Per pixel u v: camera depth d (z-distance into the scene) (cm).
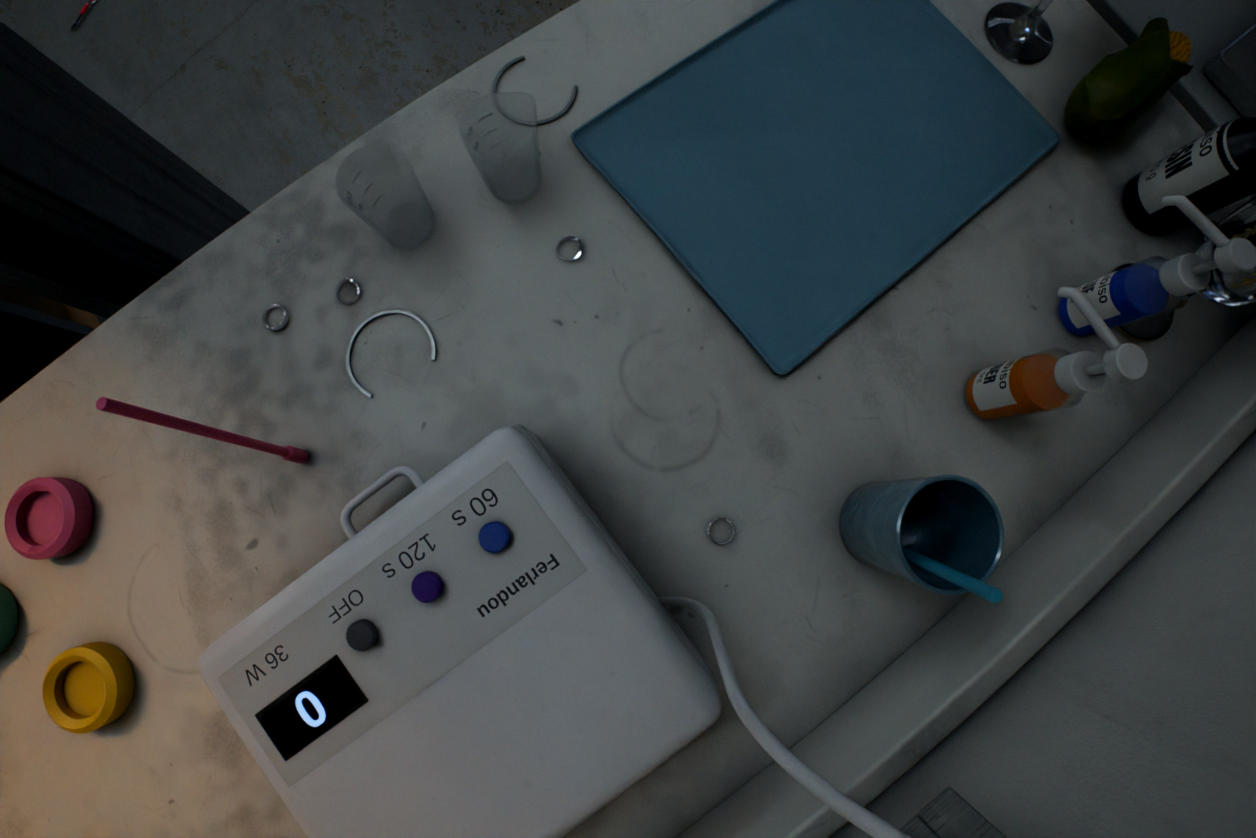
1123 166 40.7
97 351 37.2
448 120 39.9
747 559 36.3
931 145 40.0
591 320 38.1
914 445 37.4
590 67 40.6
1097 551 30.3
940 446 37.4
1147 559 29.4
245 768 33.8
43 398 36.7
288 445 36.6
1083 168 40.5
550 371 37.6
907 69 40.8
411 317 37.9
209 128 135.9
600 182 39.4
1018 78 41.5
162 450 36.4
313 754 24.4
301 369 37.3
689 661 25.9
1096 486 35.8
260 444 31.7
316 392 37.1
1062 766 22.7
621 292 38.4
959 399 37.9
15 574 35.0
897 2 41.7
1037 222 39.8
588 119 40.0
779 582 36.1
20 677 34.2
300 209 38.8
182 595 35.2
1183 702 21.2
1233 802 16.9
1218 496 29.4
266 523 35.9
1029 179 40.3
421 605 25.4
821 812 27.8
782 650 35.5
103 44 139.0
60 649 34.5
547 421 37.2
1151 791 19.2
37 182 49.2
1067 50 42.0
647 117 39.7
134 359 37.2
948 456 37.4
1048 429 37.7
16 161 47.1
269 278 38.1
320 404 37.0
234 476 36.3
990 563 28.3
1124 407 38.1
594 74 40.6
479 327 37.9
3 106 46.2
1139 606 27.1
